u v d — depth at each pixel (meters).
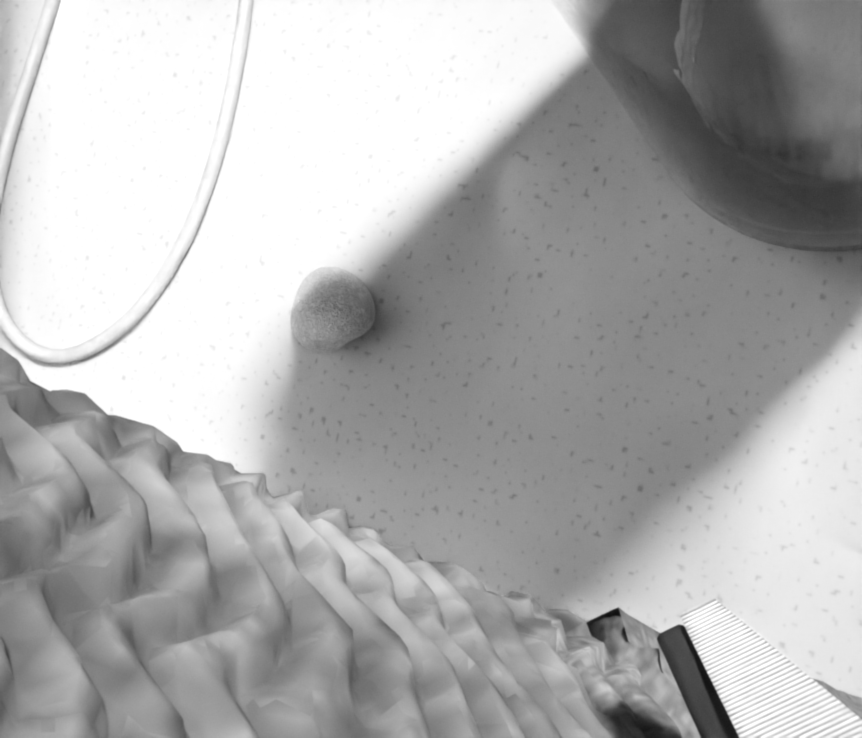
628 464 0.294
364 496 0.322
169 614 0.059
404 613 0.081
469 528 0.309
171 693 0.054
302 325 0.316
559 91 0.311
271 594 0.067
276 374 0.336
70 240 0.369
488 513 0.308
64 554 0.061
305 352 0.333
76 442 0.070
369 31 0.334
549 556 0.300
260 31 0.349
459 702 0.069
